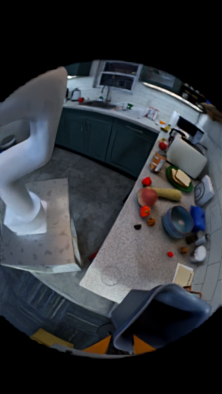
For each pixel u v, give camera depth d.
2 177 0.182
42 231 0.385
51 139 0.158
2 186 0.196
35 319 0.699
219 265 0.249
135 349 0.054
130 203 0.478
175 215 0.459
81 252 1.208
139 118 1.134
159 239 0.419
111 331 0.766
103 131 1.378
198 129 0.624
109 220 1.442
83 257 1.186
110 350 0.593
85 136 1.543
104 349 0.060
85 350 0.053
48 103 0.076
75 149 1.821
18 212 0.293
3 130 1.154
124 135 1.304
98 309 0.925
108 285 0.319
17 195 0.250
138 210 0.467
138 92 1.091
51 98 0.071
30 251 0.346
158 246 0.405
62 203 0.457
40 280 0.973
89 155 1.801
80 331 0.742
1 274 0.857
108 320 0.865
